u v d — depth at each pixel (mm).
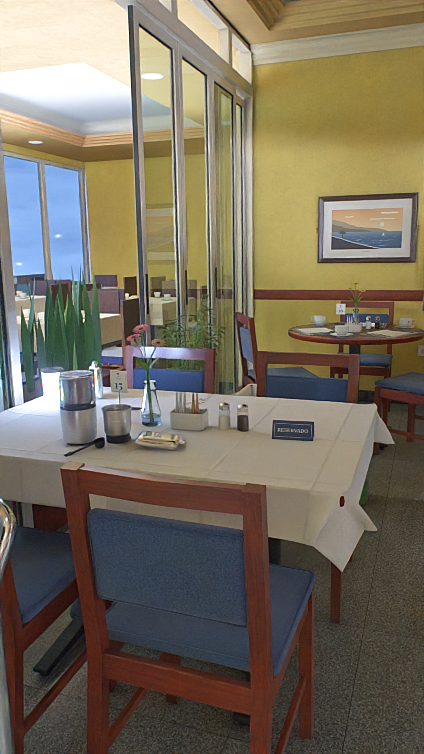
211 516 1468
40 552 1681
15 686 1387
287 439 1759
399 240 4866
